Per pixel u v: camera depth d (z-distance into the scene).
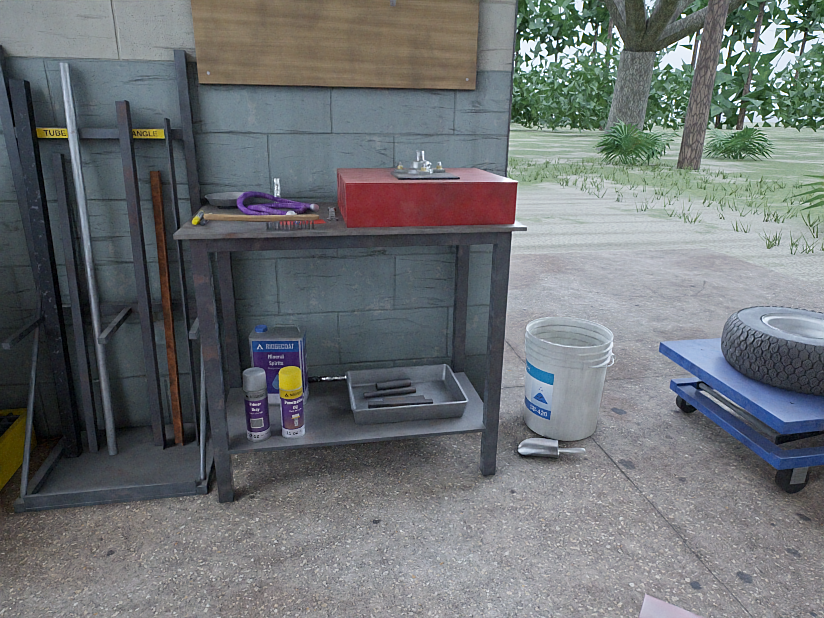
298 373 1.635
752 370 1.826
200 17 1.655
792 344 1.736
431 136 1.906
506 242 1.569
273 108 1.789
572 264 4.383
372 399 1.909
